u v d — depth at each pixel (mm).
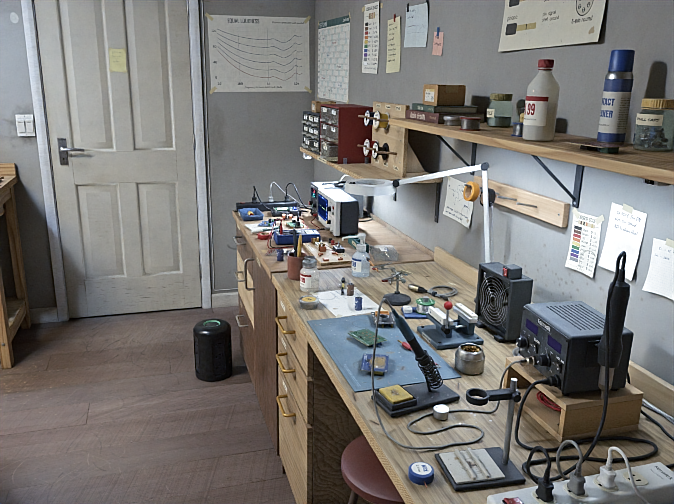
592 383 1121
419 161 2341
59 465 2324
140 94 3471
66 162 3447
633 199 1307
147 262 3742
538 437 1134
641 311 1305
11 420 2618
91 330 3544
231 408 2741
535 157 1413
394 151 2188
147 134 3539
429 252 2284
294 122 3759
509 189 1726
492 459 1046
